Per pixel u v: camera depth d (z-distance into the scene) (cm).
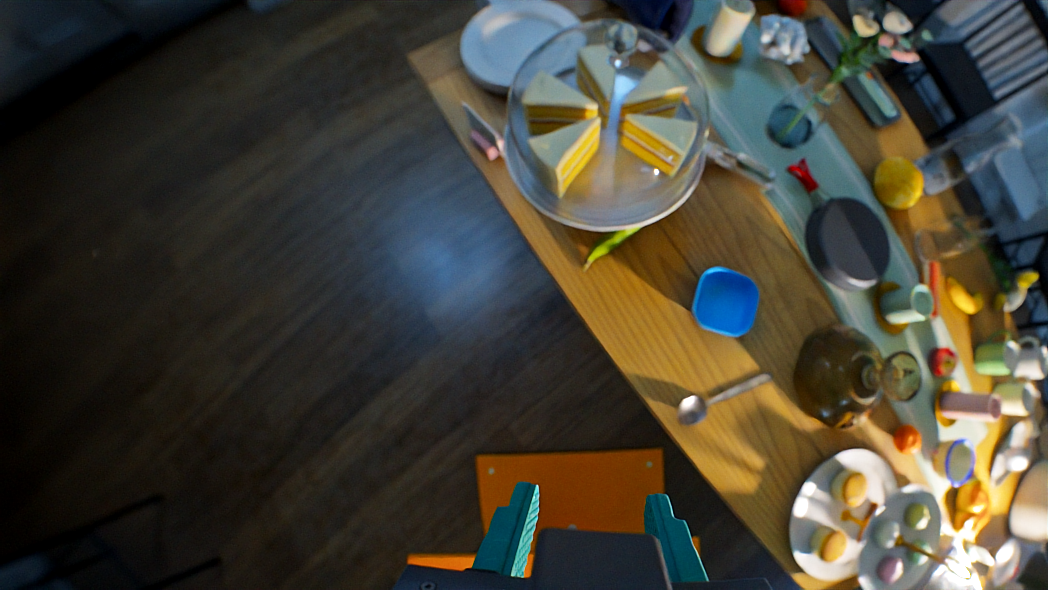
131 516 58.3
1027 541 89.5
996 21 129.2
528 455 115.7
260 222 78.2
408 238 100.5
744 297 62.7
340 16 81.7
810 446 68.8
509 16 44.6
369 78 89.5
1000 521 94.0
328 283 89.9
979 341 88.2
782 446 66.6
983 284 89.6
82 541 50.0
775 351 66.1
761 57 64.5
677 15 51.5
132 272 59.1
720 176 62.5
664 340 59.2
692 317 60.8
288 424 84.4
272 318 81.8
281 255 82.3
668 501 18.1
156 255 62.6
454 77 45.0
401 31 92.0
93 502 52.7
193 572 62.0
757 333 64.9
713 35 56.4
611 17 54.3
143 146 57.3
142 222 59.6
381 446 97.8
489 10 42.8
